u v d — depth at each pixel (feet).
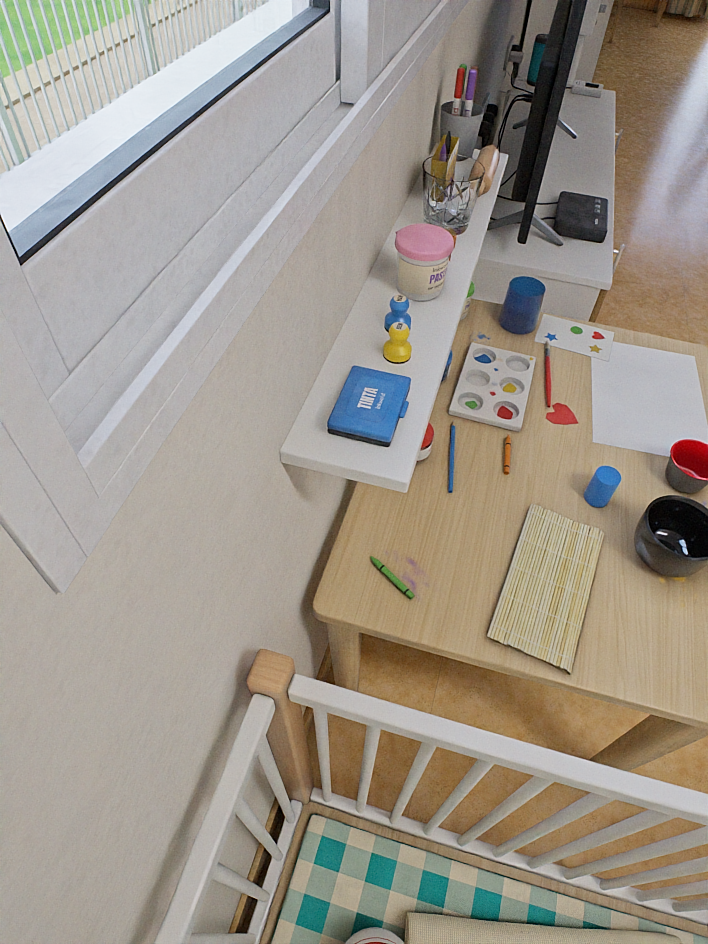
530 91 7.064
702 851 3.512
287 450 1.911
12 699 0.883
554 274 4.602
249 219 1.523
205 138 1.284
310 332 1.931
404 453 1.914
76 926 1.268
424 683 4.146
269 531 2.025
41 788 1.015
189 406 1.230
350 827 3.344
